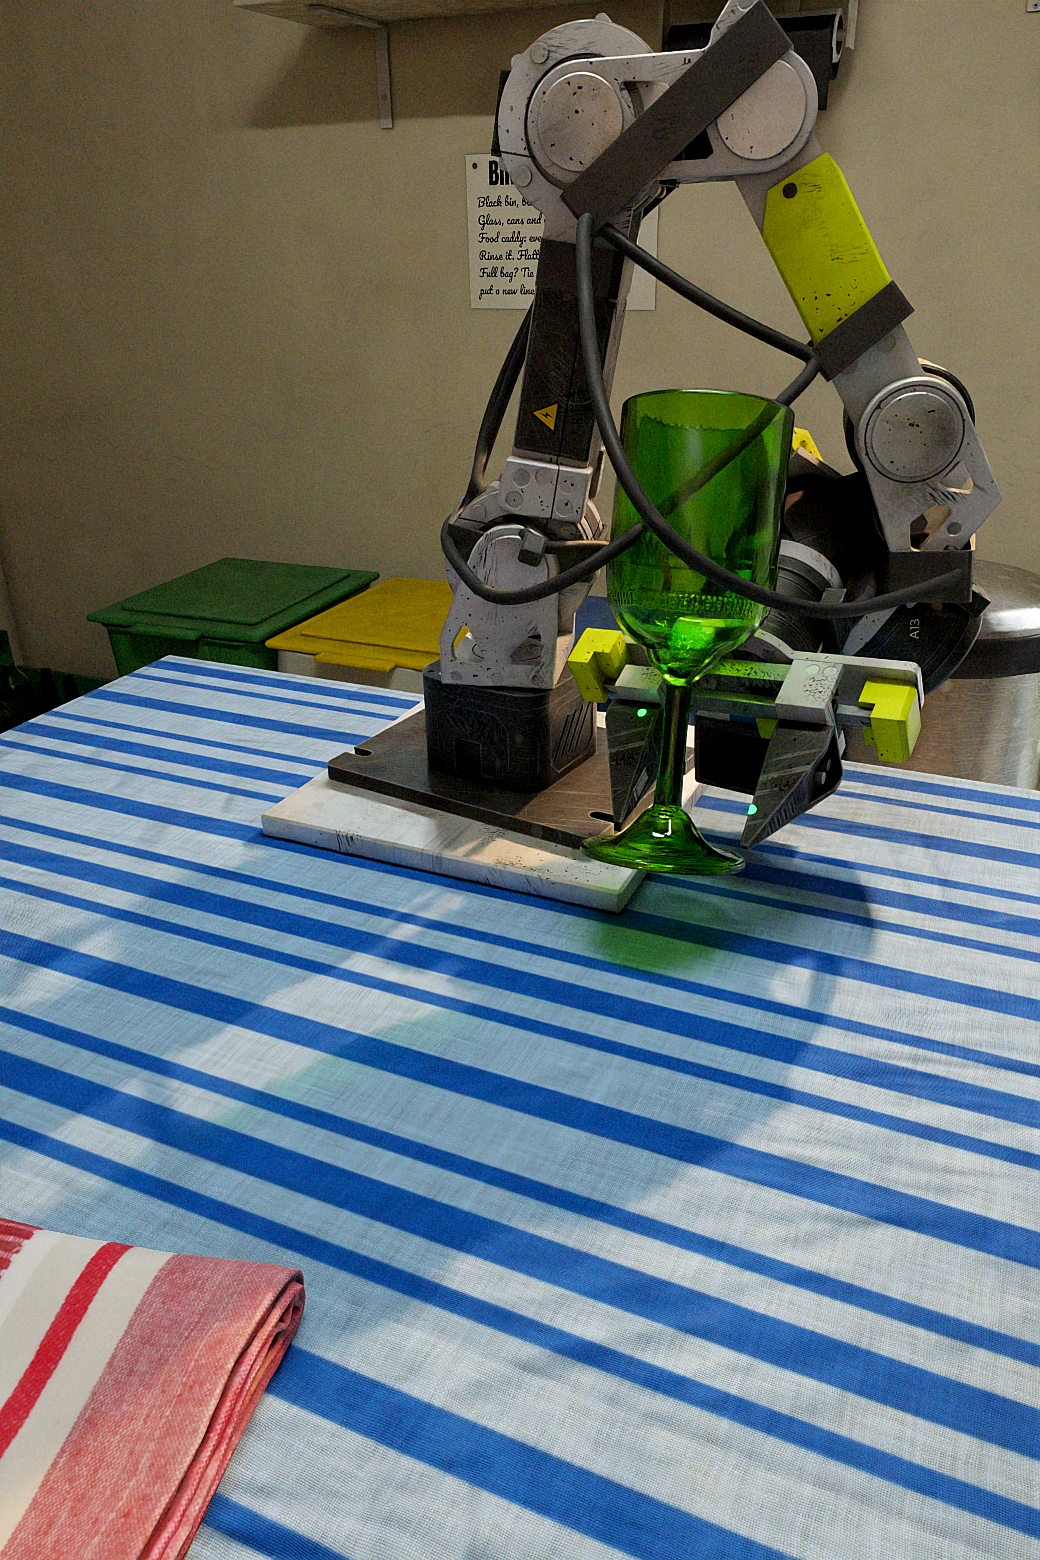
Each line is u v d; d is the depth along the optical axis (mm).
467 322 1793
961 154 1444
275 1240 376
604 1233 377
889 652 572
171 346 2029
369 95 1709
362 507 2007
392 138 1722
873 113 1464
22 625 2470
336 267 1843
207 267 1936
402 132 1712
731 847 609
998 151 1427
